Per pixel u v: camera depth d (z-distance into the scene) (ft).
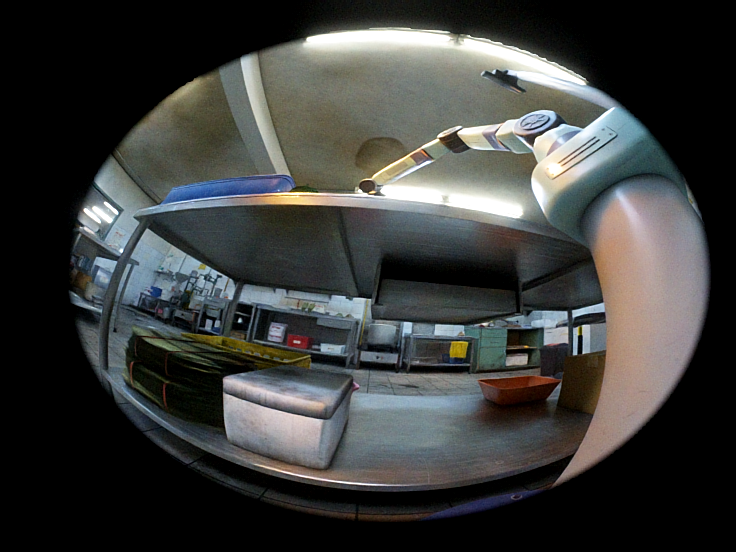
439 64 2.436
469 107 4.105
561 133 0.557
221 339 2.662
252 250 2.013
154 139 3.434
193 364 0.919
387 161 7.235
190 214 1.258
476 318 2.636
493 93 3.257
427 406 2.229
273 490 0.442
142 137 2.799
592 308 7.519
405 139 5.990
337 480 0.516
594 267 1.590
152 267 10.090
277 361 1.832
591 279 1.914
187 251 2.027
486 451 0.876
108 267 5.634
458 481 0.514
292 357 2.790
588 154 0.365
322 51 1.811
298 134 5.685
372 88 3.684
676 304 0.175
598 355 1.411
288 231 1.566
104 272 4.814
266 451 0.627
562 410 1.411
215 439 0.591
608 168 0.323
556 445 0.684
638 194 0.282
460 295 2.088
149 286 9.502
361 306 11.143
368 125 5.390
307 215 1.327
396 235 1.526
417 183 8.435
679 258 0.179
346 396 1.325
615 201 0.369
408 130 5.537
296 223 1.438
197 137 4.580
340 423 1.092
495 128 1.091
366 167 7.652
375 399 2.466
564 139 0.548
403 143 6.201
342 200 1.107
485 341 8.830
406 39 1.402
